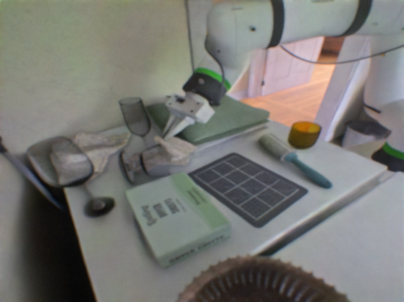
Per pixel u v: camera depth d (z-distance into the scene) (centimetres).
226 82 51.5
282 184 52.5
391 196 48.1
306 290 33.5
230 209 47.1
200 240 36.2
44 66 63.0
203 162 61.6
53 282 51.7
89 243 42.0
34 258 50.0
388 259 36.8
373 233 40.9
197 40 79.8
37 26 57.1
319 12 37.9
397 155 70.8
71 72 67.4
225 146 67.9
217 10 37.7
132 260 38.8
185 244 34.7
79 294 60.9
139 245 41.2
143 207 41.4
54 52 62.2
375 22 39.5
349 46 147.0
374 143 88.4
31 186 73.7
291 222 43.8
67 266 64.0
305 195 49.6
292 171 56.6
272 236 41.4
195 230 36.6
